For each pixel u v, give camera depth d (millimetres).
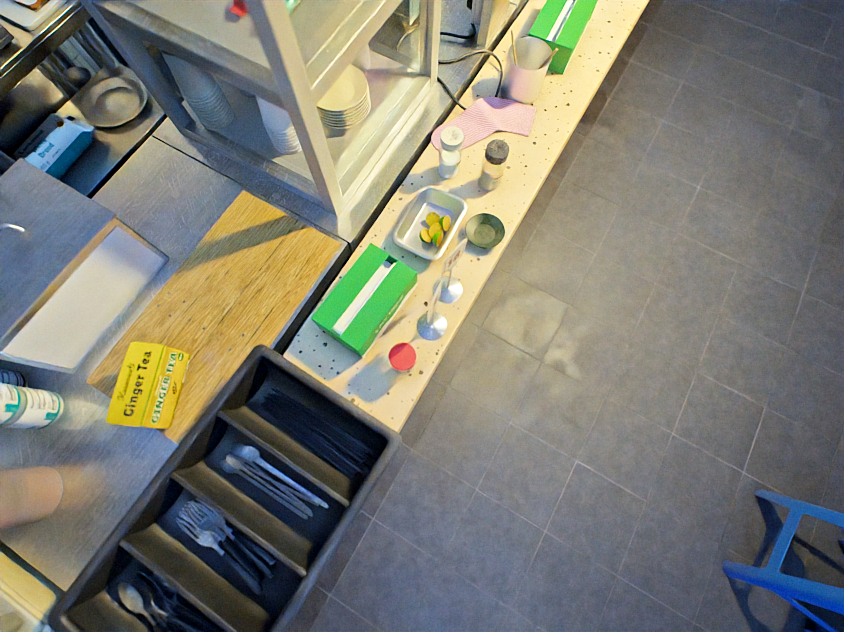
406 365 738
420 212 909
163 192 903
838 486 1541
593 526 1500
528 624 1411
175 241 868
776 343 1704
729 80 2111
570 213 1882
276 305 825
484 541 1486
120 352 797
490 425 1605
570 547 1481
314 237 870
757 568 1350
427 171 943
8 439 750
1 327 634
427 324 828
